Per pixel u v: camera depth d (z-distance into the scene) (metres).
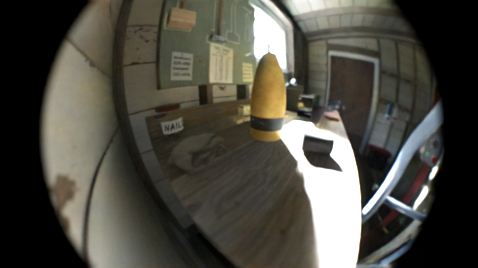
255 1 0.606
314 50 1.744
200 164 0.237
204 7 0.328
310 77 2.035
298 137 0.381
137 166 0.348
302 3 0.712
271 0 0.635
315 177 0.196
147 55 0.326
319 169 0.217
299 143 0.338
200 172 0.221
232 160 0.264
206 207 0.147
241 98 0.782
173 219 0.521
